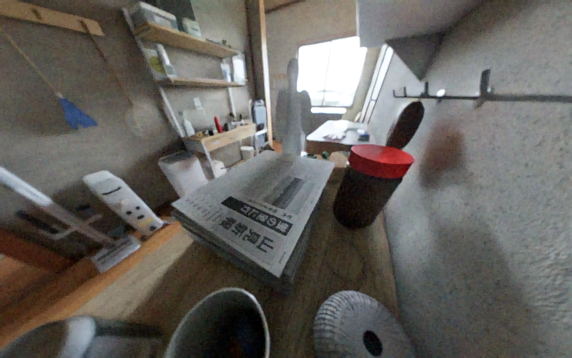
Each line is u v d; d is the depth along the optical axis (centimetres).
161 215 135.8
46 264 82.9
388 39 26.5
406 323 13.8
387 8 17.0
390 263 19.6
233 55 144.9
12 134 64.2
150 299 16.5
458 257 10.8
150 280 18.4
